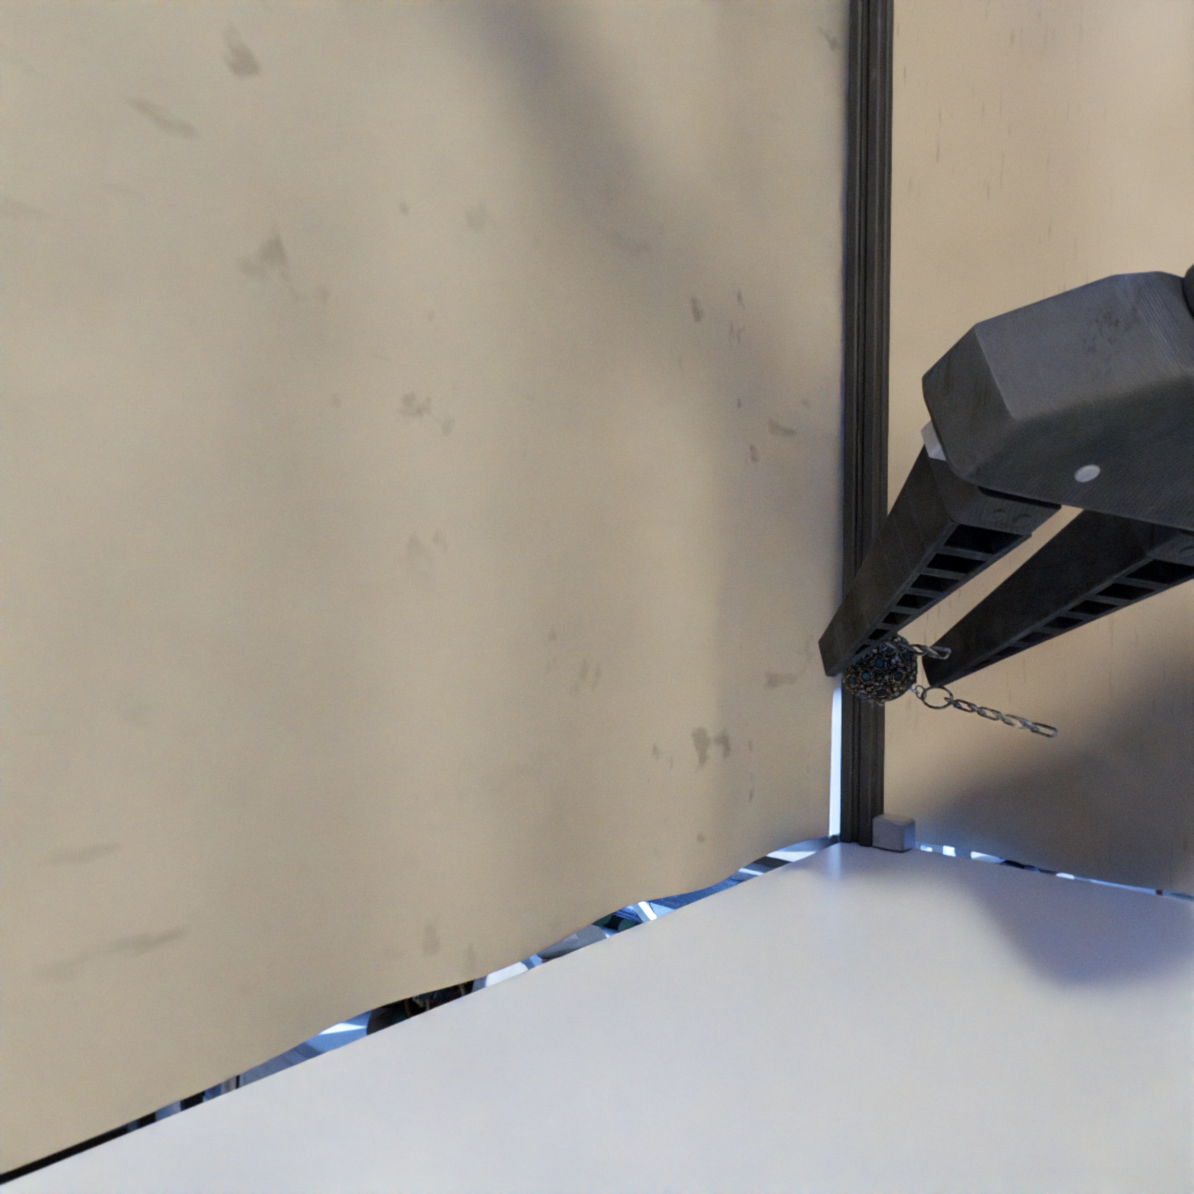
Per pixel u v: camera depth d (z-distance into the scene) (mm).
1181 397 207
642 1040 307
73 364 244
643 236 437
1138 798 478
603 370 417
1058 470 226
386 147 326
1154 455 223
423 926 341
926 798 559
